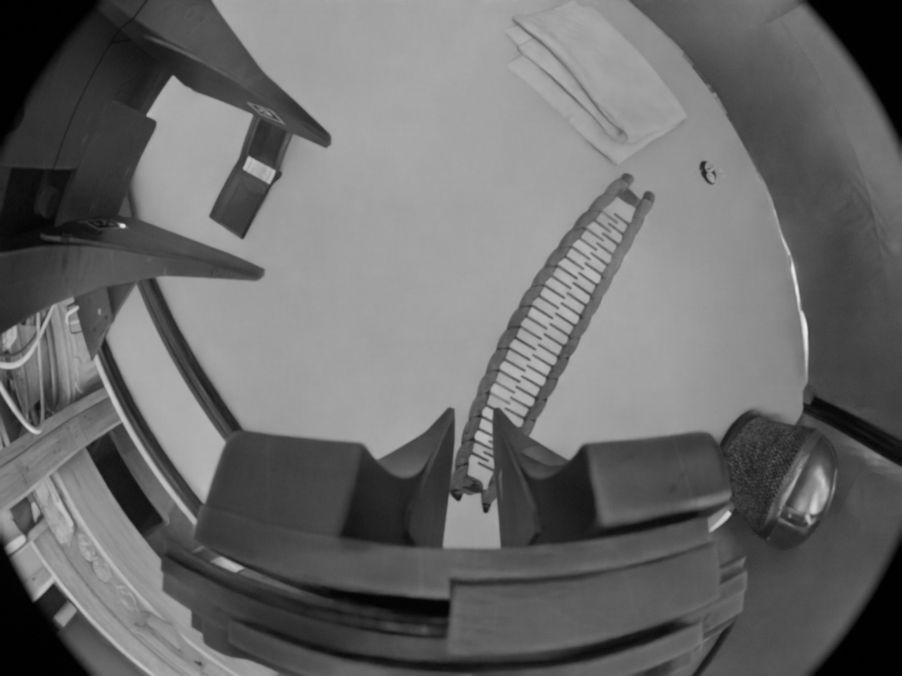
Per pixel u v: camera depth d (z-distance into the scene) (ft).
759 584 0.802
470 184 1.054
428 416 1.162
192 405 1.085
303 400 1.119
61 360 1.584
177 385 1.068
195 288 1.022
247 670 1.706
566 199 1.085
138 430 1.010
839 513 0.525
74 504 1.119
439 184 1.047
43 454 0.866
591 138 1.043
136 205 0.926
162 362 1.047
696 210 1.127
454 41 0.953
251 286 1.044
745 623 0.634
